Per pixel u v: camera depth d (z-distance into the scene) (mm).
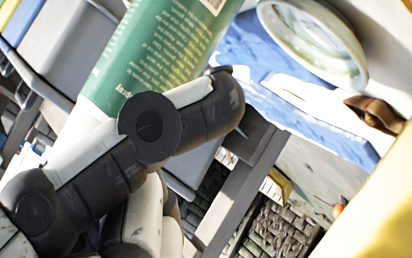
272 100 653
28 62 887
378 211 263
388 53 320
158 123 173
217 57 671
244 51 539
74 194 166
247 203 988
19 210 160
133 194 189
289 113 654
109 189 171
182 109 177
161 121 174
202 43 316
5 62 1289
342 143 601
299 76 480
